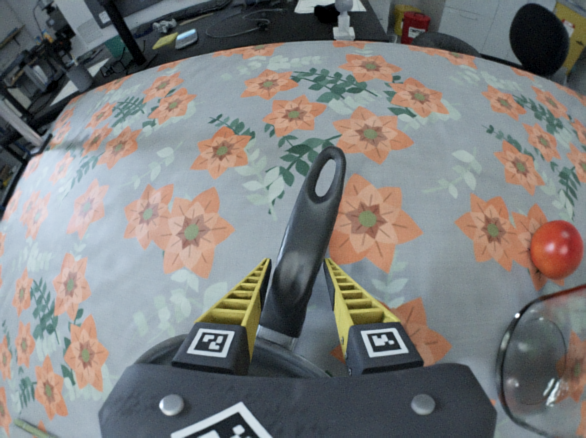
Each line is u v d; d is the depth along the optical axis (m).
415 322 0.164
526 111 0.244
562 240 0.125
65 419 0.141
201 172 0.254
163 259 0.214
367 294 0.107
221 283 0.198
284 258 0.152
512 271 0.165
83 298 0.205
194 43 0.574
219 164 0.255
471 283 0.169
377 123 0.254
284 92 0.296
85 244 0.236
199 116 0.299
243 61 0.352
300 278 0.148
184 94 0.333
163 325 0.186
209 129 0.283
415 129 0.245
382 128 0.250
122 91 0.392
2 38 1.128
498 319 0.151
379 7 1.492
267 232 0.213
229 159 0.256
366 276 0.186
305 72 0.313
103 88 0.431
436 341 0.155
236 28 0.578
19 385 0.155
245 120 0.281
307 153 0.245
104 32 0.500
